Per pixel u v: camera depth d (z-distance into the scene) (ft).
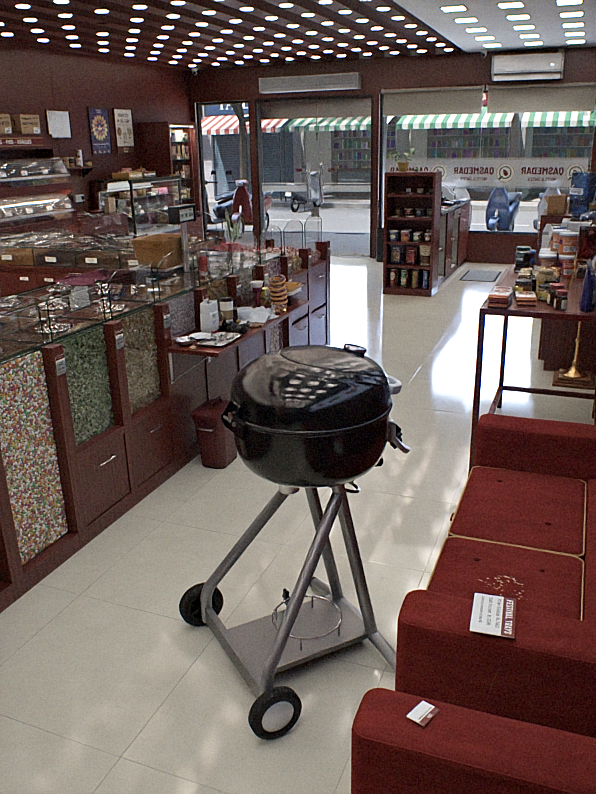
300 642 7.622
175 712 7.179
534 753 4.207
